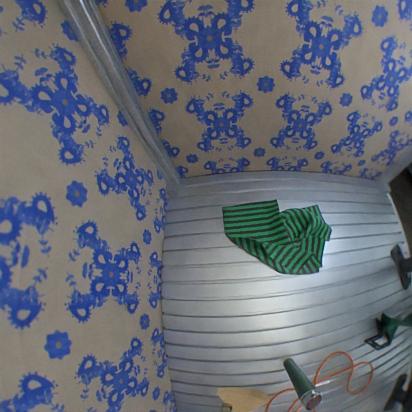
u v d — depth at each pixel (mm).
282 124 301
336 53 92
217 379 294
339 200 433
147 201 345
